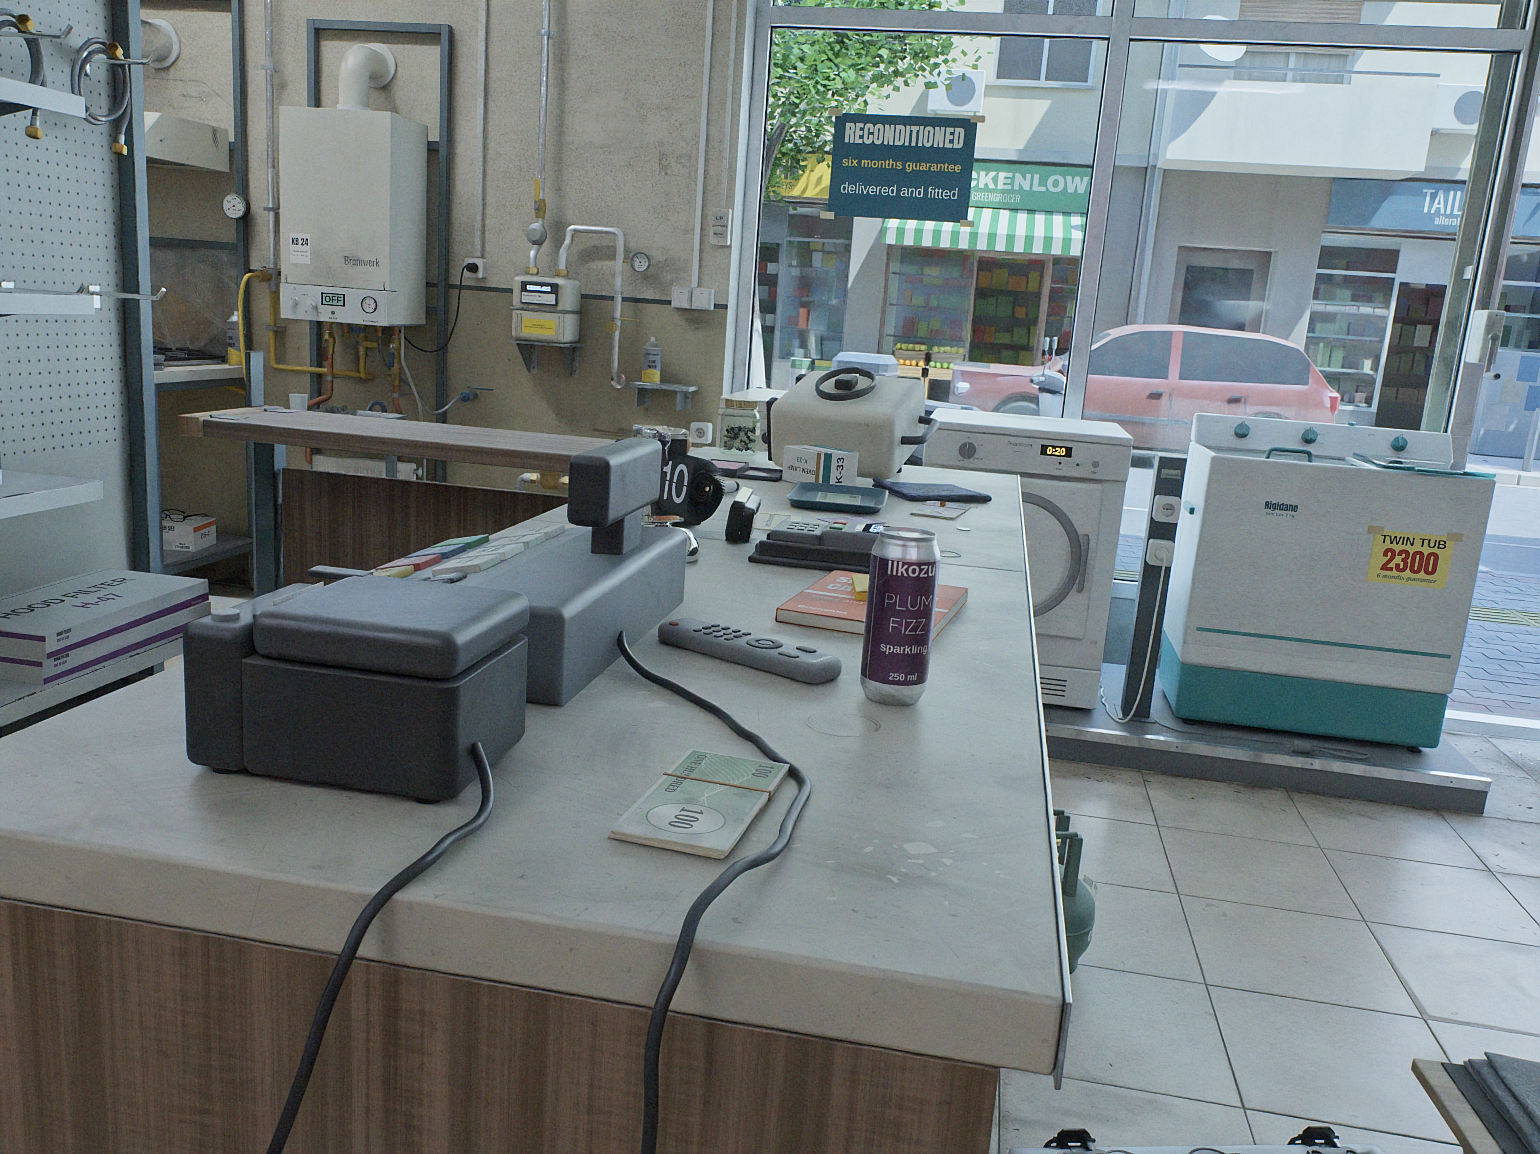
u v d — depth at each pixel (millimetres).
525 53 4350
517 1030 616
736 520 1549
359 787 718
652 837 682
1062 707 3839
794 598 1233
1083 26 4153
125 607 2321
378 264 4257
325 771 719
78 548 2595
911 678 953
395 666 698
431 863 631
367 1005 629
